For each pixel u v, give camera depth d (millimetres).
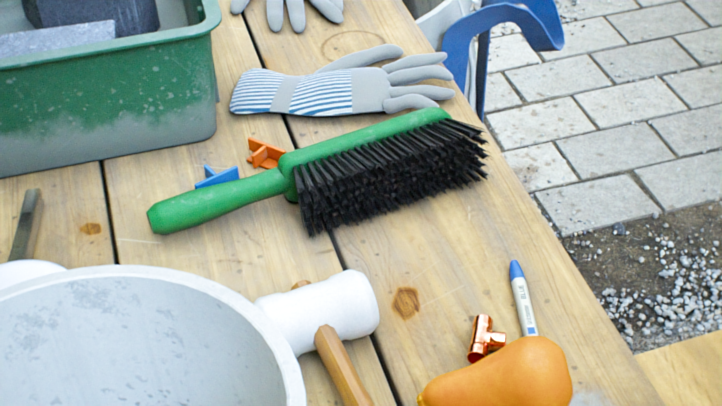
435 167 1049
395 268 994
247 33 1342
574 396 865
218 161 1136
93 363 691
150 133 1136
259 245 1028
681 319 2018
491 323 914
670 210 2259
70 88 1073
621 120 2518
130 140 1136
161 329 673
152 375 700
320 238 1032
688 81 2630
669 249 2171
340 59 1250
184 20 1361
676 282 2083
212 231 1048
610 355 897
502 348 840
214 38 1336
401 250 1012
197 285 640
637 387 869
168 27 1351
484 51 1781
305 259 1010
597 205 2282
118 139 1131
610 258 2159
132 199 1094
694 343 1956
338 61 1246
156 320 669
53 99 1076
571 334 918
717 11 2882
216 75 1269
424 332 929
